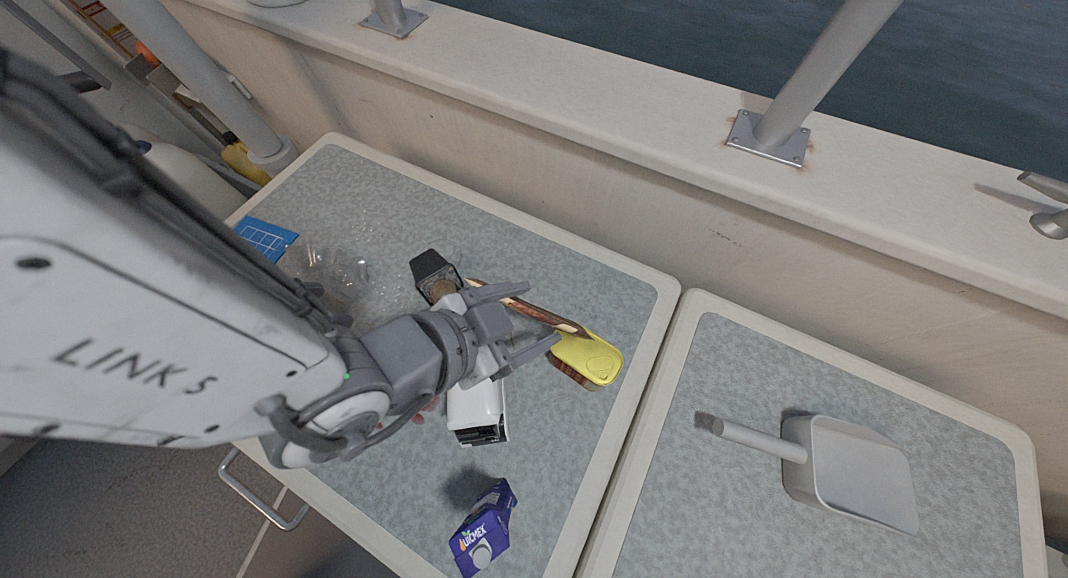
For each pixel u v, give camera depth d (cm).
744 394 48.7
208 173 101.5
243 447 46.8
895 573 39.4
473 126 68.1
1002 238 41.3
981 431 46.0
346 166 70.3
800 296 62.1
